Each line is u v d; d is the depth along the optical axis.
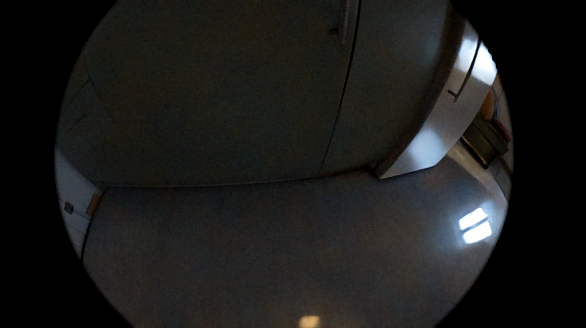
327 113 0.281
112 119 0.186
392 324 0.152
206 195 0.532
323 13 0.134
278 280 0.322
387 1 0.101
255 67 0.195
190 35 0.133
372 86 0.233
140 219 0.408
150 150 0.288
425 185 0.525
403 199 0.489
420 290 0.205
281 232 0.436
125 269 0.227
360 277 0.305
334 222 0.454
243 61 0.184
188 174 0.389
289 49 0.178
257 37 0.159
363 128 0.323
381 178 0.523
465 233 0.275
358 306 0.236
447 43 0.125
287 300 0.276
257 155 0.358
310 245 0.401
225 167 0.382
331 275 0.324
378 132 0.339
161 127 0.245
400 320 0.151
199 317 0.202
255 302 0.268
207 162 0.356
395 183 0.554
